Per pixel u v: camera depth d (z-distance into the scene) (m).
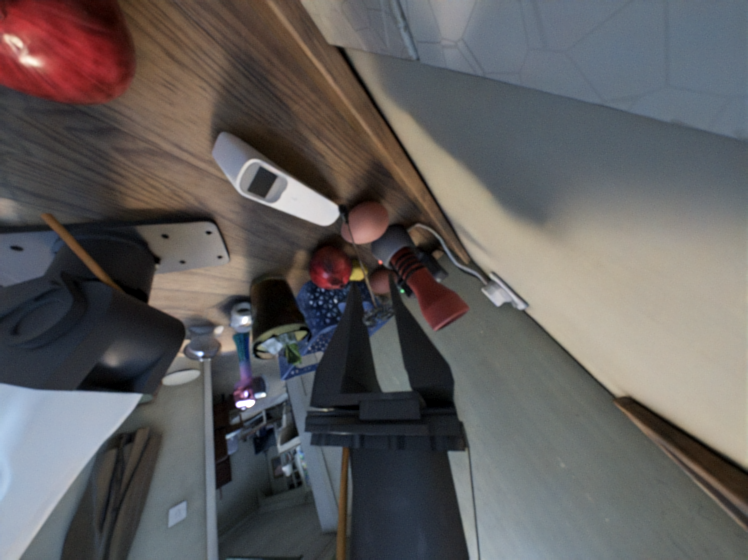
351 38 0.080
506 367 0.448
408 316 0.111
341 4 0.066
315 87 0.167
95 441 0.117
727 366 0.065
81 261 0.147
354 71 0.128
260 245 0.269
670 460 0.294
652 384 0.139
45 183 0.140
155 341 0.146
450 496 0.085
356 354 0.124
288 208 0.208
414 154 0.174
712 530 0.263
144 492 1.076
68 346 0.104
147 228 0.183
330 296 0.379
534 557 0.368
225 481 6.058
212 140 0.164
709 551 0.262
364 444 0.091
